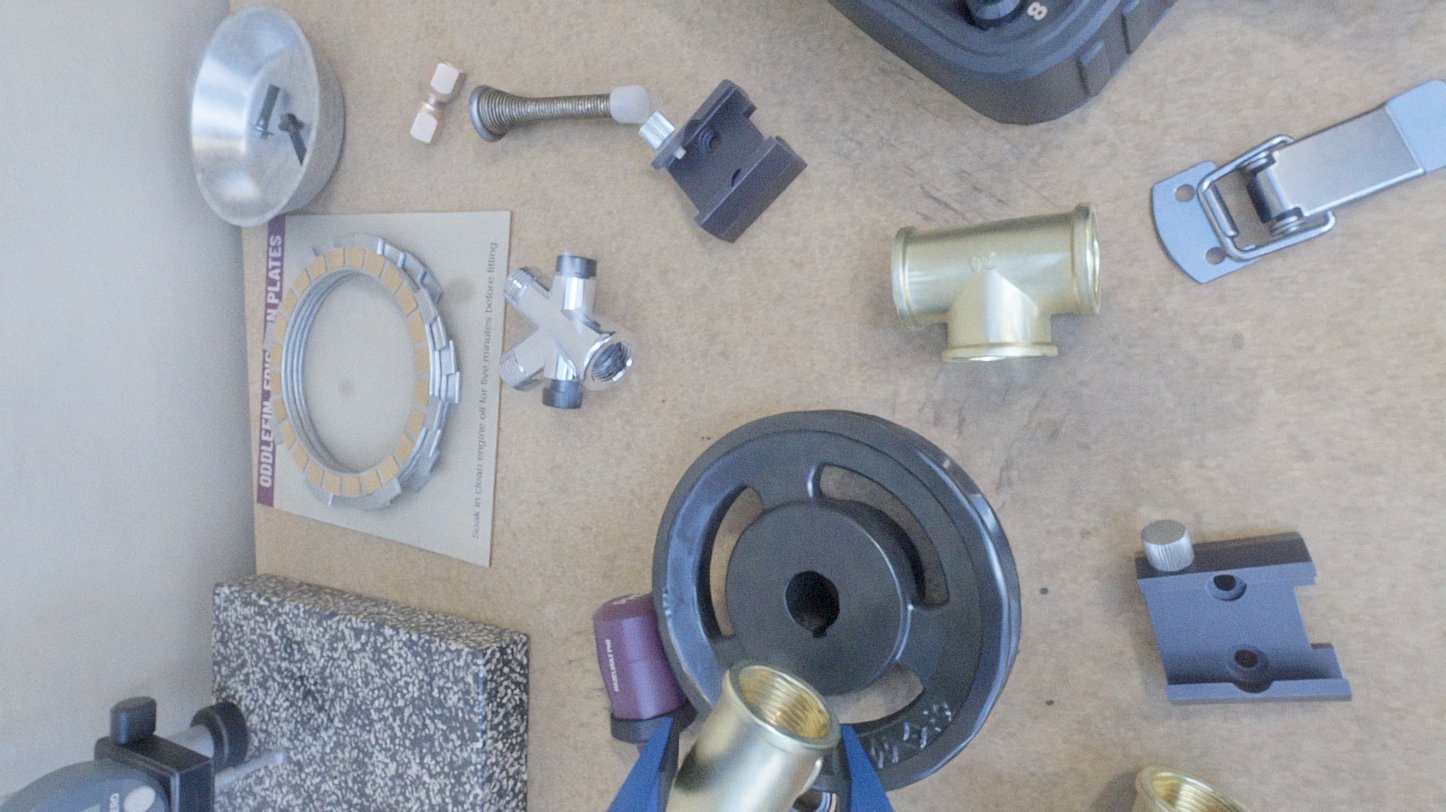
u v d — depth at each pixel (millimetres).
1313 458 228
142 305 453
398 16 410
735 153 305
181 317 470
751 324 314
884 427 252
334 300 436
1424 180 216
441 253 395
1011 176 266
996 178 269
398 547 417
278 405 442
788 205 306
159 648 454
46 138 420
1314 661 220
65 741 417
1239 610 228
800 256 304
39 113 419
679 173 317
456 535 393
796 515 267
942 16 231
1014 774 269
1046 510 262
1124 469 251
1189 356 242
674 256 331
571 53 356
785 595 270
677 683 311
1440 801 217
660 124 305
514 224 374
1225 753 239
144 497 450
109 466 436
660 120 305
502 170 377
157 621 453
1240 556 222
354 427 429
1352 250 223
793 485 271
